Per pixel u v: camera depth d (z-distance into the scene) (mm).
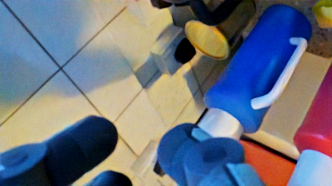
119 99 709
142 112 790
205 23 522
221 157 100
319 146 506
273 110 759
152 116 830
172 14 778
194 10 507
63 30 545
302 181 485
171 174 111
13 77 497
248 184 89
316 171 489
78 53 584
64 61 564
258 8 765
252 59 623
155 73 789
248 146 825
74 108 613
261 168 896
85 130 107
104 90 664
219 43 697
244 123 587
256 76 605
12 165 91
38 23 505
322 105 544
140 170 804
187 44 764
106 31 623
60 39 545
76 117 623
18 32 483
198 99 1008
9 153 97
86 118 112
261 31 670
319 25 652
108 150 110
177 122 942
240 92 583
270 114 753
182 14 811
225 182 90
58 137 103
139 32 700
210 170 96
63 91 581
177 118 936
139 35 703
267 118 748
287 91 787
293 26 680
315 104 559
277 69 631
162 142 117
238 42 1149
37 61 522
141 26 700
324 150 503
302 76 810
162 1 641
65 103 592
